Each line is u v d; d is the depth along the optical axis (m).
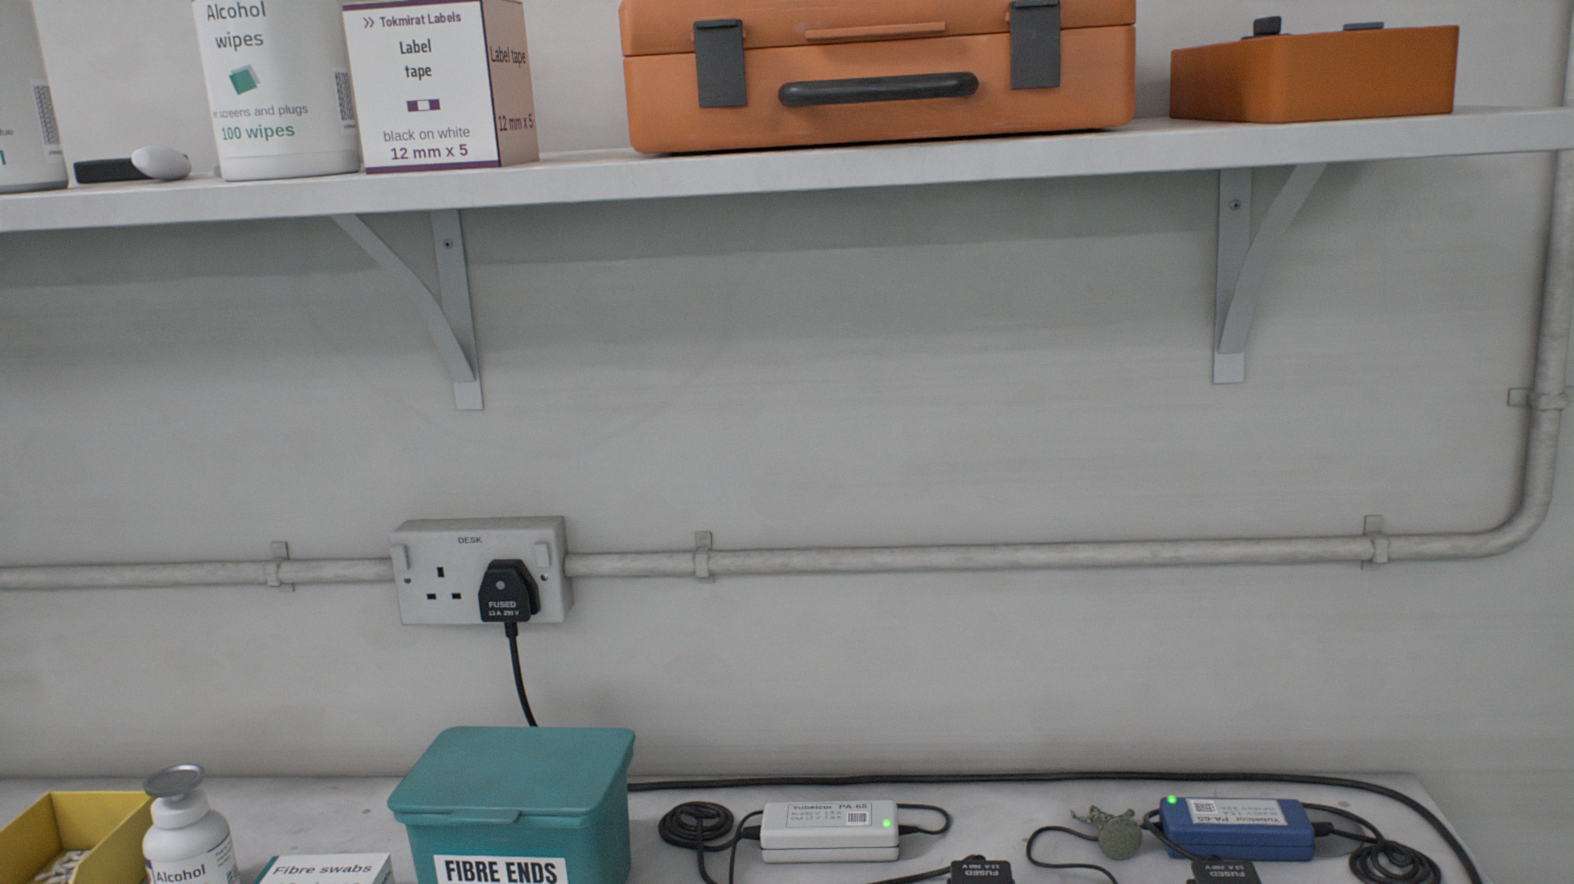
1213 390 1.026
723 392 1.064
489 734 1.011
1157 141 0.710
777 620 1.116
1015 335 1.028
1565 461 1.015
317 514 1.130
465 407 1.085
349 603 1.151
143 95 1.042
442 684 1.165
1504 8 0.930
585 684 1.151
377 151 0.776
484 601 1.066
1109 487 1.056
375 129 0.772
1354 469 1.032
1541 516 1.006
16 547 1.167
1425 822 1.022
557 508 1.107
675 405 1.071
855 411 1.058
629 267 1.043
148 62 1.034
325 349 1.087
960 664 1.111
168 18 1.023
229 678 1.184
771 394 1.061
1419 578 1.052
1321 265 0.991
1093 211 0.996
